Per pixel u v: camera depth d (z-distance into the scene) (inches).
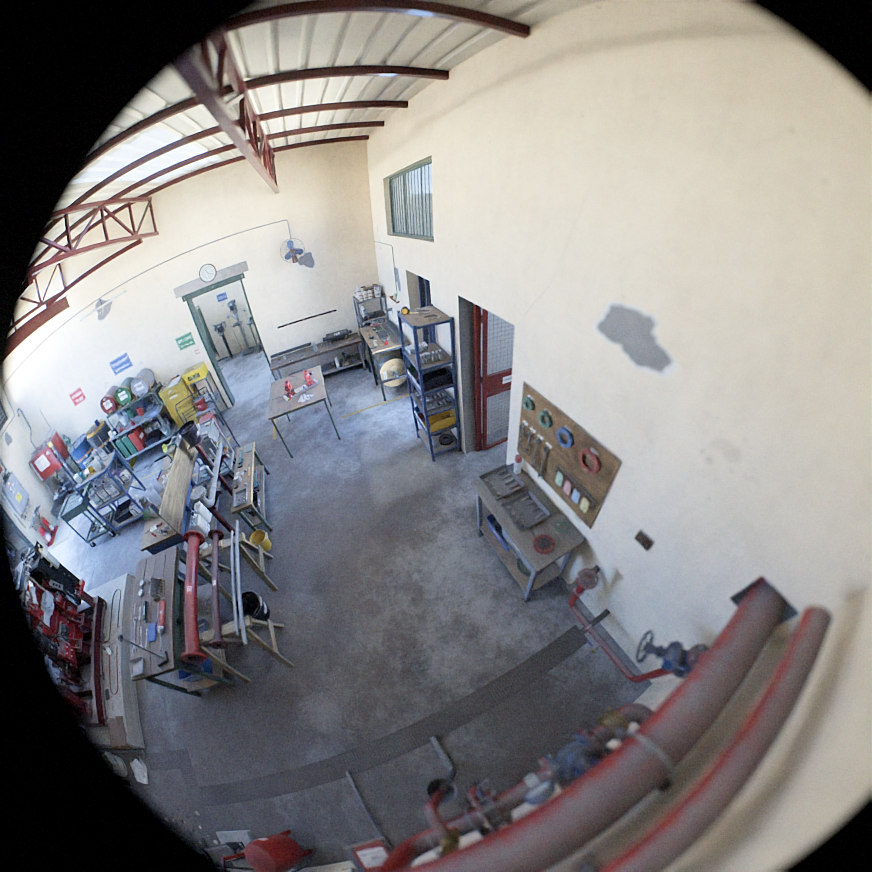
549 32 27.15
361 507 132.08
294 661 79.13
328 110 65.41
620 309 51.42
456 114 61.08
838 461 26.79
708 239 32.45
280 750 54.76
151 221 80.03
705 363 41.36
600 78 28.80
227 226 117.72
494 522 119.31
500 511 95.10
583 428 73.55
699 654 46.94
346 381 212.13
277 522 120.89
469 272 91.74
